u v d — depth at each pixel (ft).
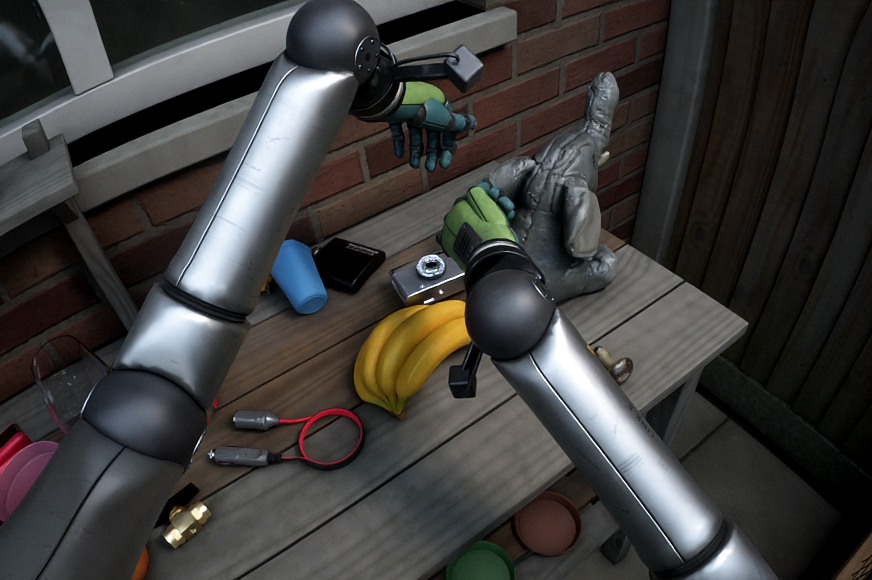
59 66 5.886
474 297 1.461
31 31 5.483
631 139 4.493
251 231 1.390
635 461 1.351
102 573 0.896
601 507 4.074
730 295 4.834
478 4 3.081
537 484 2.088
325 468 2.178
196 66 2.610
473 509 2.042
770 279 4.400
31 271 2.389
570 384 1.378
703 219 4.694
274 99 1.376
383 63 1.510
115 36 6.119
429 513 2.046
